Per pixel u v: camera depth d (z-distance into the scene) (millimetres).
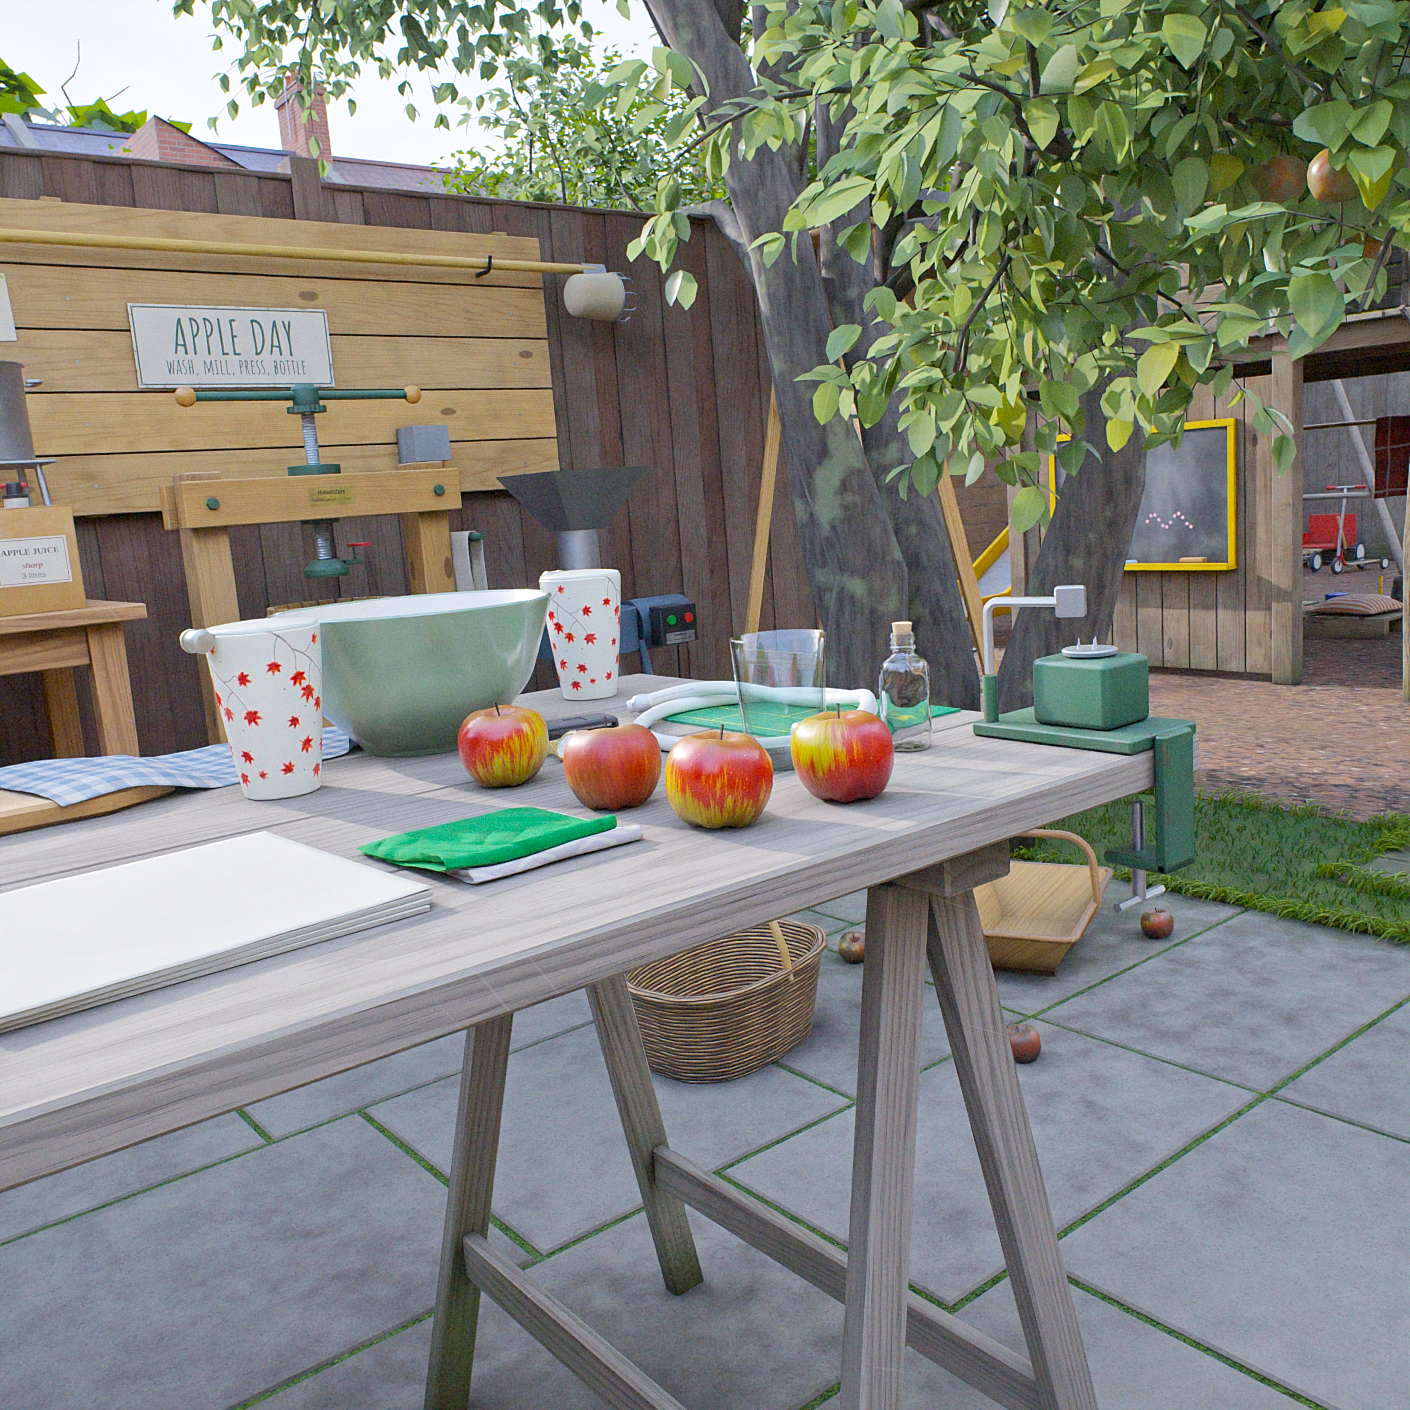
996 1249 1638
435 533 3124
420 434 3465
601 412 4013
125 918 681
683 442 4216
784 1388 1414
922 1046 2244
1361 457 9647
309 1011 559
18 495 2445
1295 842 3248
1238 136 1837
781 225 3001
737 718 1191
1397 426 7042
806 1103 2063
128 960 613
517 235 3771
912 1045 922
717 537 4347
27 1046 543
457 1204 1366
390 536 3604
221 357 3213
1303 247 1573
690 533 4265
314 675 999
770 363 3479
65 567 2472
